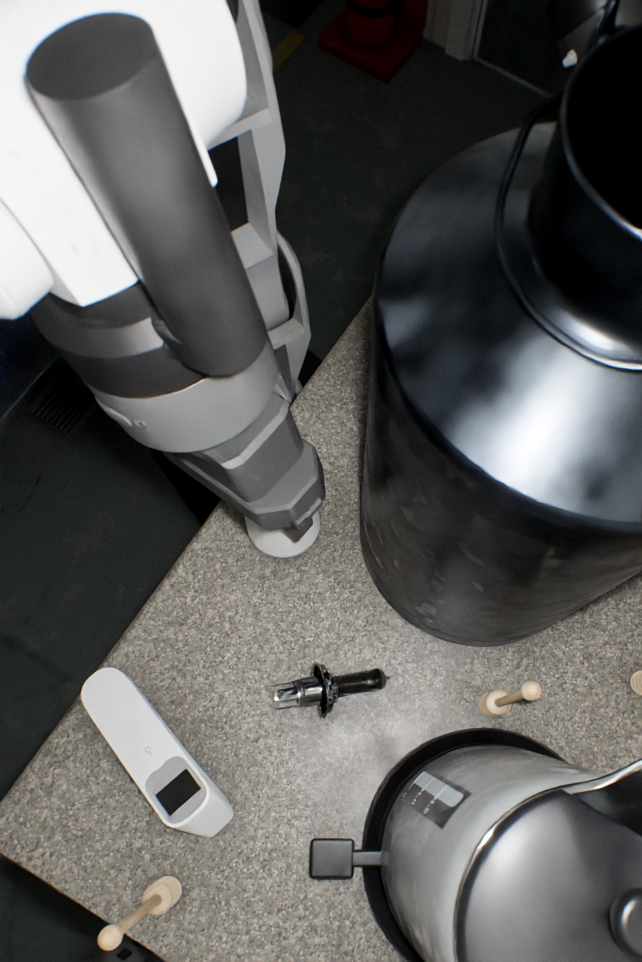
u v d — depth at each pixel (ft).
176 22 0.574
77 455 4.798
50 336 0.758
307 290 5.318
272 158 2.166
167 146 0.506
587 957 0.725
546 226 0.643
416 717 1.510
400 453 0.874
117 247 0.645
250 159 2.183
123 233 0.567
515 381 0.696
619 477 0.704
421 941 0.963
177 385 0.804
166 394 0.815
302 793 1.448
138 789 1.426
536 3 5.418
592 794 1.221
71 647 4.427
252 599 1.557
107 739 1.356
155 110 0.482
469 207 0.748
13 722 4.272
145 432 0.902
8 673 4.352
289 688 1.392
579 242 0.598
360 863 1.295
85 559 4.595
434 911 0.855
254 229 2.537
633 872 0.760
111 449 4.829
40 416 4.860
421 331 0.740
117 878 1.376
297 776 1.457
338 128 5.788
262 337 0.740
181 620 1.532
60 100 0.456
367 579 1.590
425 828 1.028
